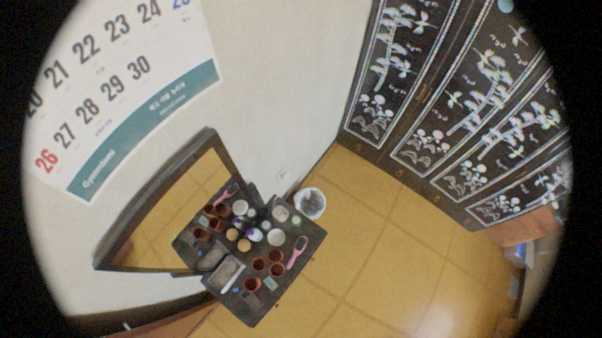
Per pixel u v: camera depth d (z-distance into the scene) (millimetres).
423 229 1472
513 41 298
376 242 1437
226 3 237
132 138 240
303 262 951
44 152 89
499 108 576
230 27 286
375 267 1321
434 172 1289
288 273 916
